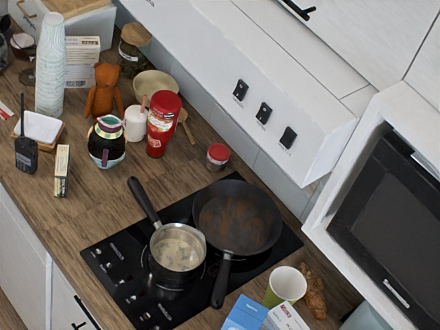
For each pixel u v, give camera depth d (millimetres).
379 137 1020
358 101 978
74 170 1767
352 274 1105
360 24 976
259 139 1041
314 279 1655
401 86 947
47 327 2061
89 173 1771
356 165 1045
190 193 1803
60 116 1877
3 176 1702
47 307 1955
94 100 1865
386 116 915
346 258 1124
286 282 1581
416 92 946
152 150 1828
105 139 1695
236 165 1903
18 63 1975
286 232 1782
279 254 1732
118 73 1826
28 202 1669
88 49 1854
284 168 1021
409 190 950
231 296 1626
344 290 1708
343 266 1114
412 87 946
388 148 951
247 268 1683
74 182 1742
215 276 1647
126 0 1185
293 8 1019
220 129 1943
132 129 1822
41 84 1760
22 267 1977
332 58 1030
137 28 1948
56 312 1950
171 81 1995
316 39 1053
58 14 1655
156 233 1613
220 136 1961
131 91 2001
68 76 1917
